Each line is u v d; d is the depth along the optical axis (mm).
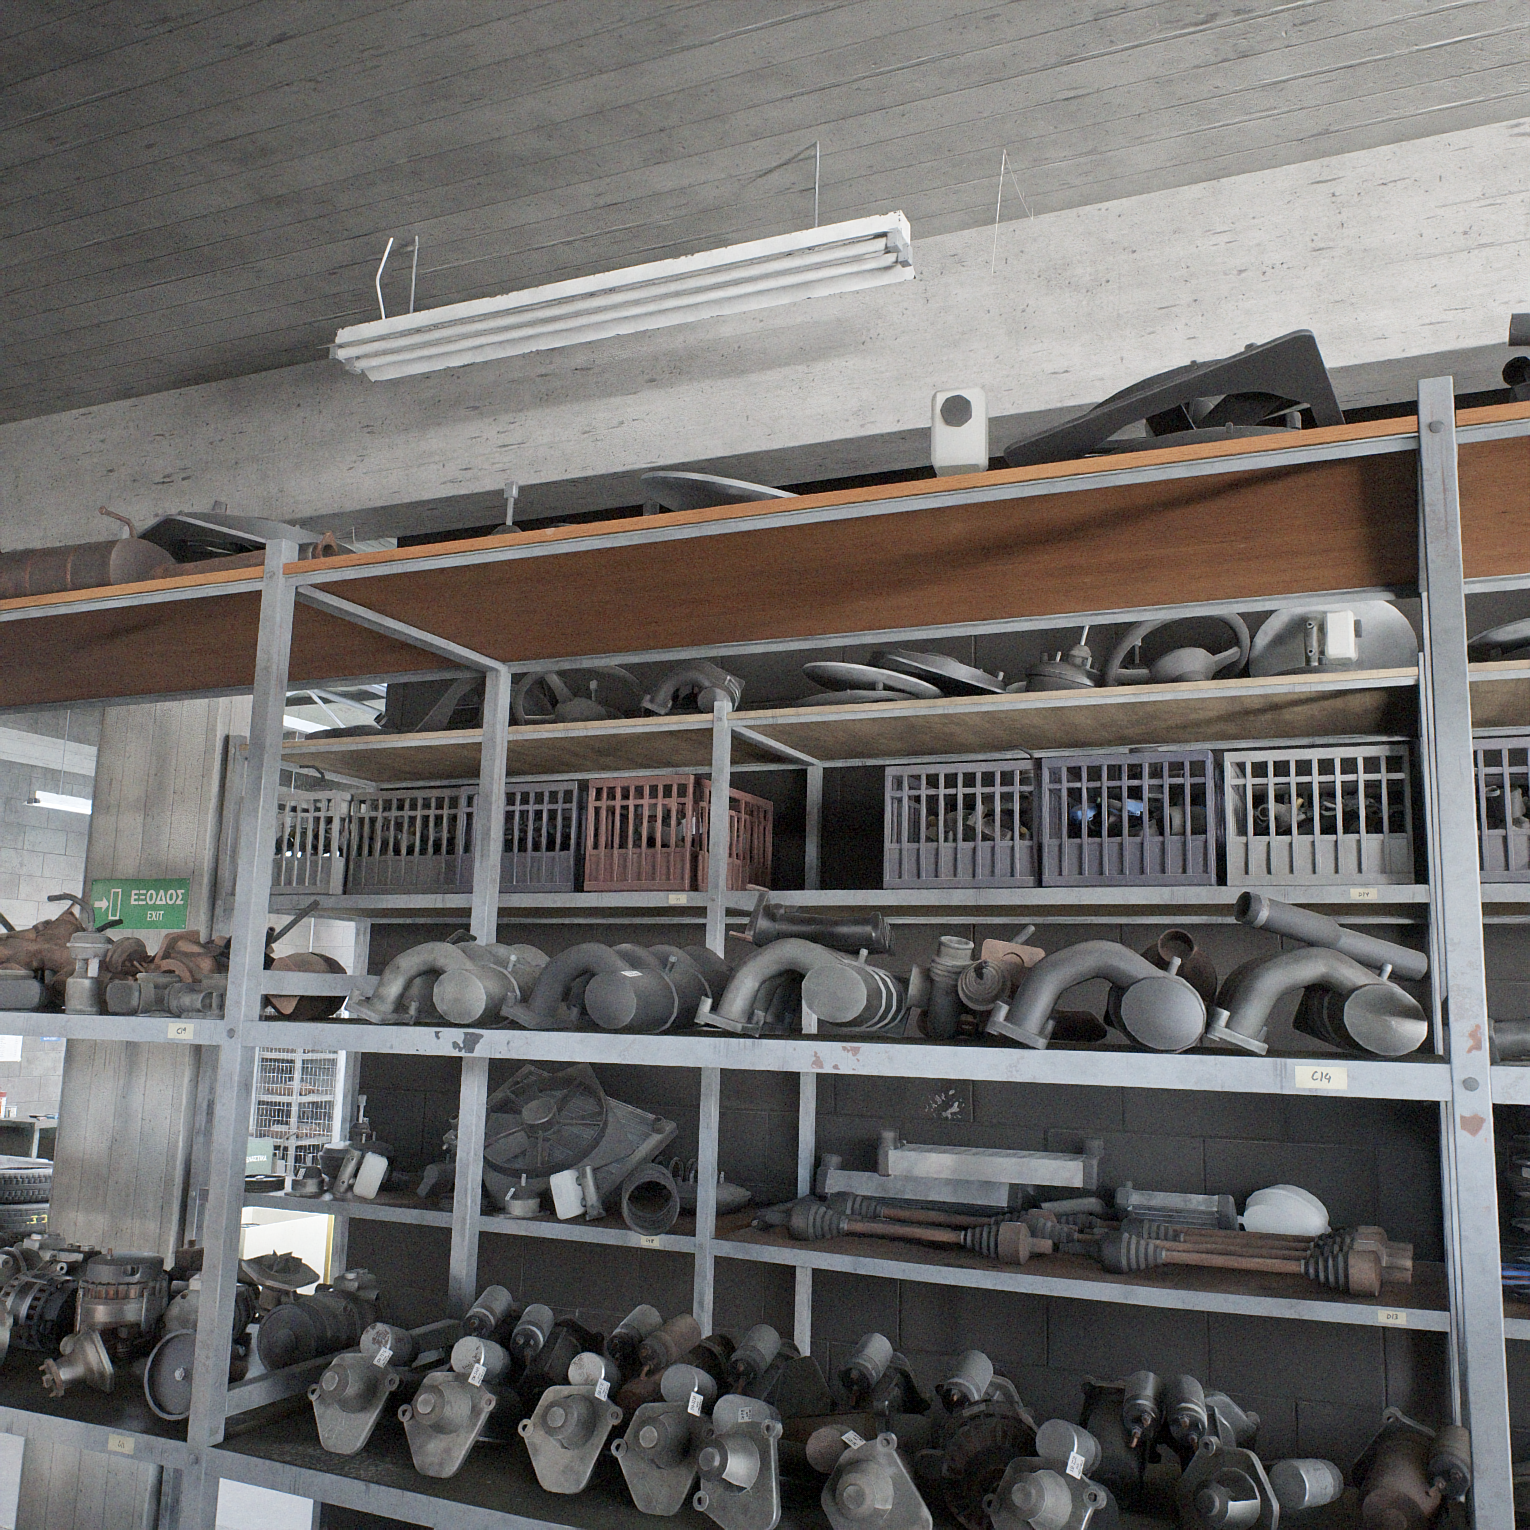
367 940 4735
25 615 2425
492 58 2953
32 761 11703
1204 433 1716
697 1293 3381
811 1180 3971
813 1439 1747
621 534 1954
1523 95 2982
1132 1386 1930
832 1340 3928
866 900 3370
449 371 4150
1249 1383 3489
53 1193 4259
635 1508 1819
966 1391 1949
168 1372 2133
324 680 2897
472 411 4091
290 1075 13525
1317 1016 1765
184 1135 4110
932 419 1997
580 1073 4144
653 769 4373
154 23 2875
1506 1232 3321
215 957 2516
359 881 4067
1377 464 1648
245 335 4222
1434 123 3082
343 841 4206
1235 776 3263
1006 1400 2032
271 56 2966
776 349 3712
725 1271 4084
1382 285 3113
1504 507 1772
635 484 3945
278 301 4010
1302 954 1628
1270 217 3239
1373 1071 1468
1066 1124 3764
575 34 2874
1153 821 3214
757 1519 1707
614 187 3407
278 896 4096
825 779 4205
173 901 4247
